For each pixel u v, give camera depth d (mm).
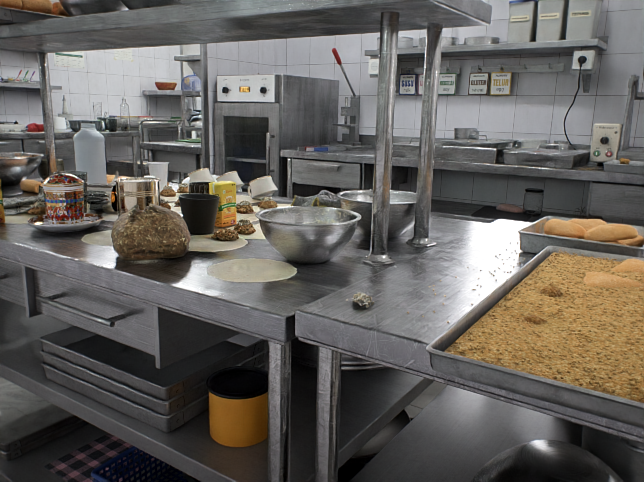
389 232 1260
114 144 5752
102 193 1471
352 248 1177
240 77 3384
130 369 1198
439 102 3383
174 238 1045
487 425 1103
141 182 1308
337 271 1004
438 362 579
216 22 1134
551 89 3026
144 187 1317
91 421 1164
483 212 2838
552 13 2756
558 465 775
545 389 524
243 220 1289
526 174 2503
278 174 3351
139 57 5848
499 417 1134
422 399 2242
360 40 3606
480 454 1009
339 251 1055
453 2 933
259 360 1278
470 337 622
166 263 1030
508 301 752
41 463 1495
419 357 668
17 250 1152
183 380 1078
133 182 1303
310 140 3562
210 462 991
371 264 1052
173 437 1064
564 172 2414
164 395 1055
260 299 845
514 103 3144
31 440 1542
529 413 1152
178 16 1150
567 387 508
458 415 1137
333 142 3615
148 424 1101
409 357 676
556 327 664
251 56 3813
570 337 629
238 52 3707
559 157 2450
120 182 1308
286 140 3363
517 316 698
